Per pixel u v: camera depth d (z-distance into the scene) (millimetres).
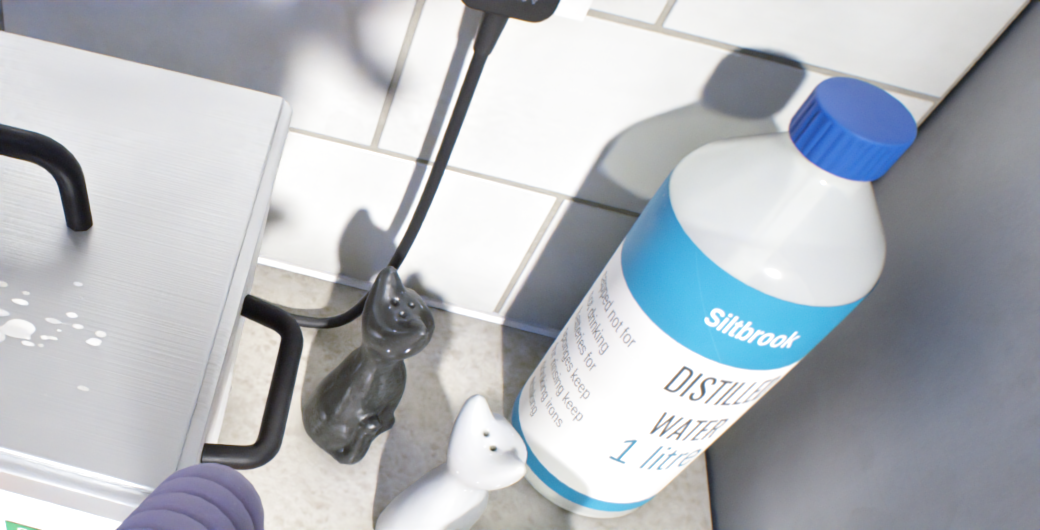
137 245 289
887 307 385
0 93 324
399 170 478
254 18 428
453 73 425
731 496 472
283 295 541
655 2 376
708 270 339
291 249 543
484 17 363
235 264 289
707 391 375
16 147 268
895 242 390
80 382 257
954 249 353
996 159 341
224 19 432
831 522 387
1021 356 307
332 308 539
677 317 359
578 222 476
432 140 458
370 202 500
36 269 279
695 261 342
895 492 353
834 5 358
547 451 457
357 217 511
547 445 456
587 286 509
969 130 359
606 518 475
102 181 304
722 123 411
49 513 260
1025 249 317
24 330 266
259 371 508
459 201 484
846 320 412
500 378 522
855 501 375
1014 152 332
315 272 550
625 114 420
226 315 280
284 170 497
